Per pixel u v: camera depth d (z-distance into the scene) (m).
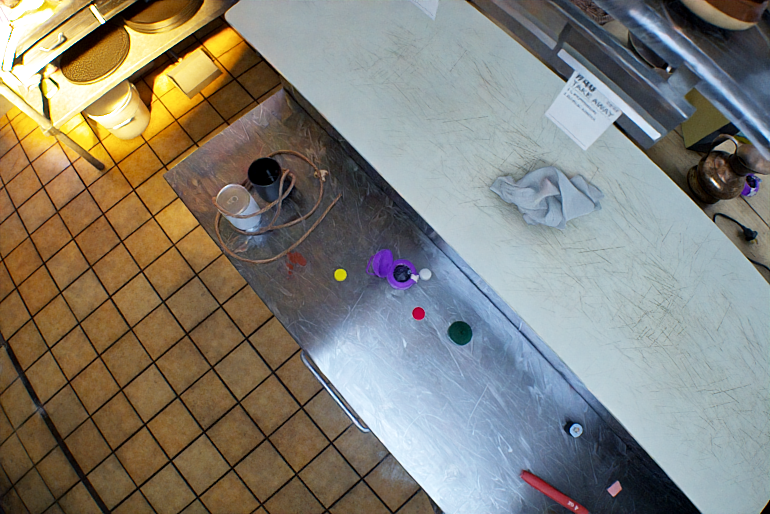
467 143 0.855
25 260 1.867
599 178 0.820
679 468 0.698
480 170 0.842
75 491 1.581
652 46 0.353
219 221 1.013
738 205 1.097
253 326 1.812
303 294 0.967
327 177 1.054
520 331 0.954
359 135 0.878
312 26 0.942
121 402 1.701
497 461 0.873
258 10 0.965
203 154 1.065
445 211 0.831
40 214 1.937
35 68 1.350
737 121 0.330
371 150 0.869
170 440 1.665
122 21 1.765
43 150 2.040
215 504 1.599
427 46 0.908
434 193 0.840
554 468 0.869
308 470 1.651
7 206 1.945
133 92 1.910
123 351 1.764
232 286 1.860
